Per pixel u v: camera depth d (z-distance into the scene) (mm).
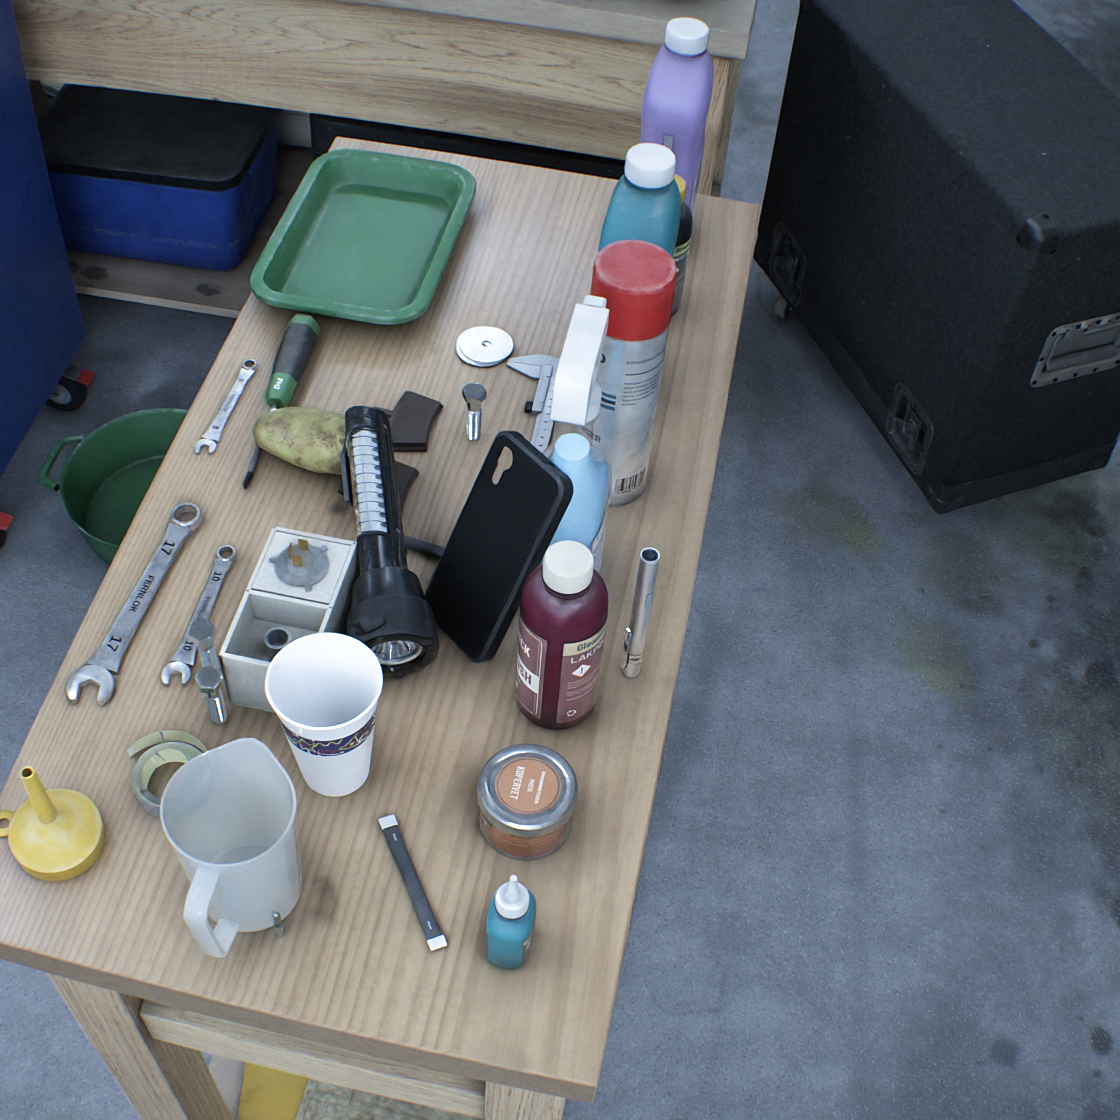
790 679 2173
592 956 993
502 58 1896
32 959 980
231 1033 1111
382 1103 1546
